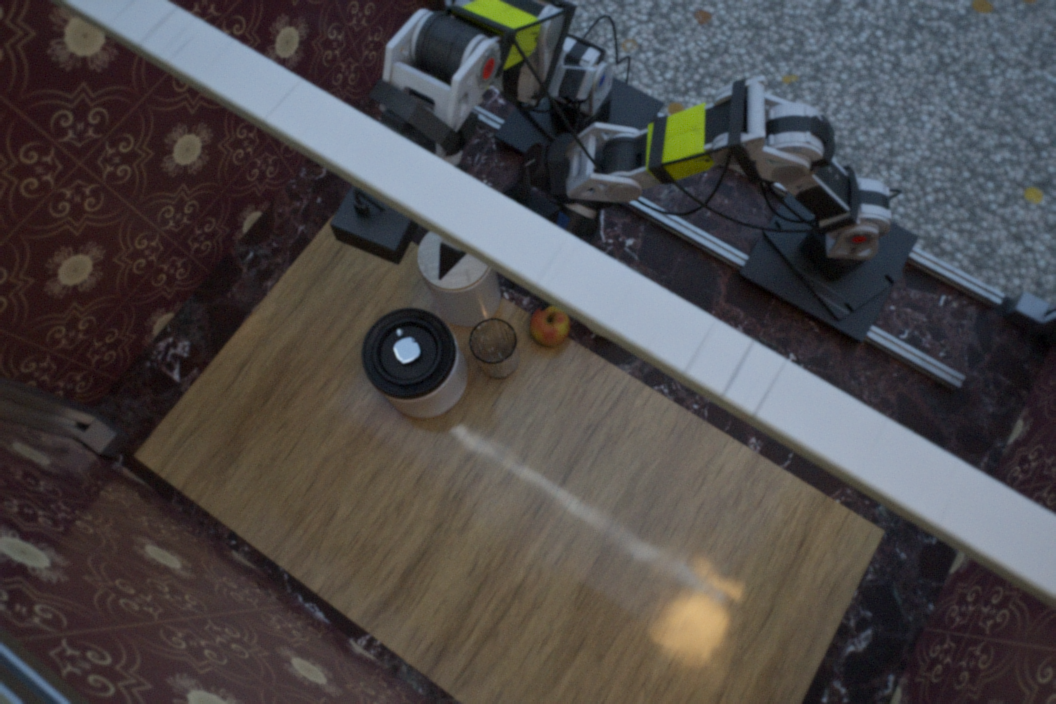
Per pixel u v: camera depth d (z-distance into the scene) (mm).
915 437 342
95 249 887
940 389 1017
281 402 1030
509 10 731
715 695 895
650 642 917
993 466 981
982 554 325
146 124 854
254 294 1087
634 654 913
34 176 766
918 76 2136
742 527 961
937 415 1005
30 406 879
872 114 2097
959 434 996
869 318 1026
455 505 978
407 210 392
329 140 403
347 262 1100
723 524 962
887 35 2187
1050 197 1997
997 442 991
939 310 1056
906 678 887
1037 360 1028
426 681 908
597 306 367
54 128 756
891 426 344
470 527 968
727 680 901
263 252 1110
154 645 561
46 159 767
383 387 901
